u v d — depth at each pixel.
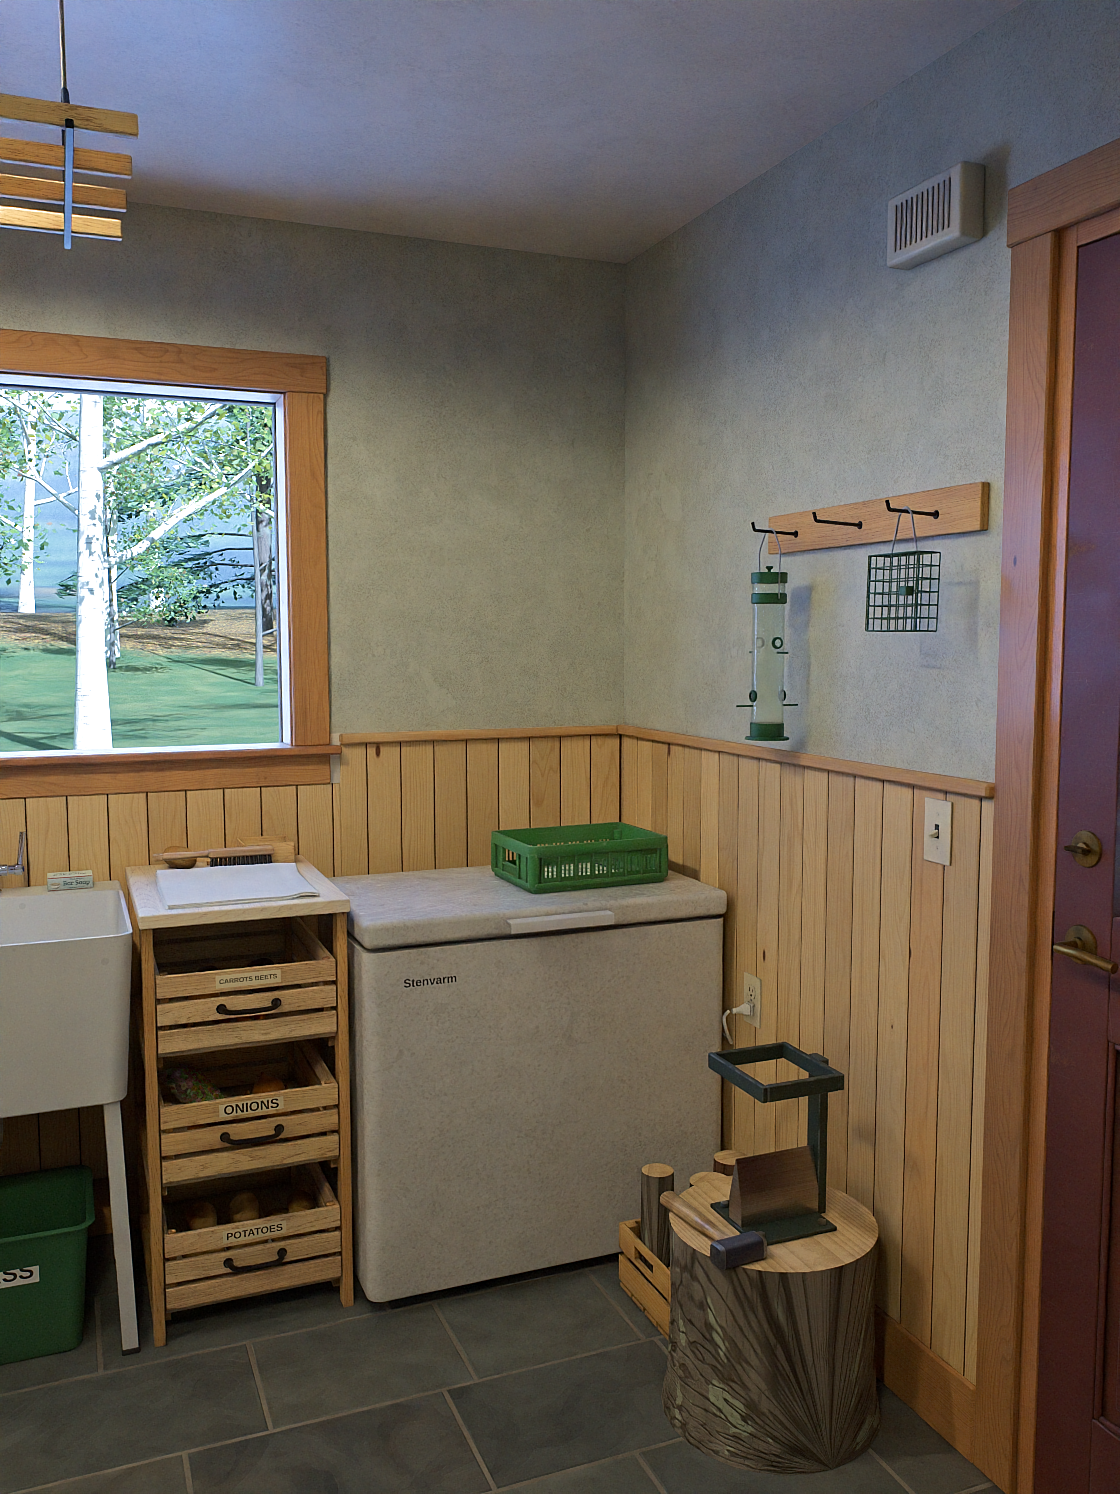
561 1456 2.162
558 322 3.224
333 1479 2.103
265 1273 2.569
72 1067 2.362
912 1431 2.228
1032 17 1.910
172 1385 2.368
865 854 2.370
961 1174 2.145
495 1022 2.628
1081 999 1.890
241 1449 2.182
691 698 3.025
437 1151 2.602
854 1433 2.161
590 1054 2.721
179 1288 2.504
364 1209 2.587
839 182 2.388
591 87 2.226
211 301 2.892
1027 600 1.942
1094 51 1.800
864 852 2.373
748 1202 2.234
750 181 2.687
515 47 2.074
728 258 2.786
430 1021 2.571
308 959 2.815
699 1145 2.849
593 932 2.698
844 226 2.378
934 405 2.154
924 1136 2.235
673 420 3.060
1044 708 1.940
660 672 3.176
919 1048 2.239
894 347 2.250
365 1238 2.588
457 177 2.662
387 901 2.706
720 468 2.853
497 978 2.621
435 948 2.562
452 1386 2.367
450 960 2.577
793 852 2.605
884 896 2.320
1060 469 1.891
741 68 2.152
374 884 2.891
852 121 2.343
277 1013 2.717
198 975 2.465
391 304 3.054
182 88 2.228
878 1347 2.376
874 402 2.311
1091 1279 1.892
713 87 2.226
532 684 3.282
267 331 2.946
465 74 2.173
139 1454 2.168
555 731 3.287
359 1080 2.587
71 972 2.337
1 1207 2.661
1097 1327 1.890
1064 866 1.913
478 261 3.128
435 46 2.070
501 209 2.862
